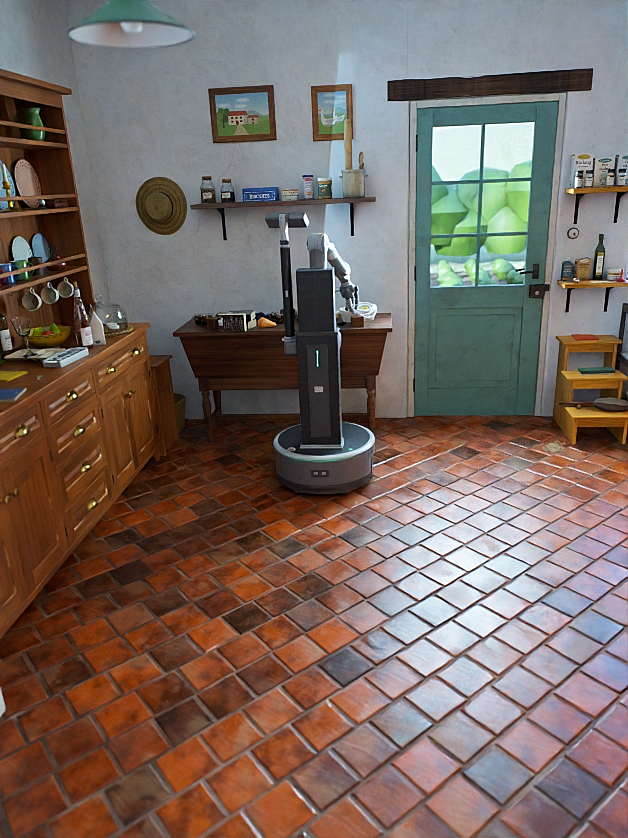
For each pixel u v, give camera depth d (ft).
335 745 6.722
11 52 11.402
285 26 13.121
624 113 13.114
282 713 7.140
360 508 11.522
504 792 6.110
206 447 14.526
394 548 10.223
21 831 5.945
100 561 10.232
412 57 13.110
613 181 13.070
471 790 6.143
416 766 6.420
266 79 13.491
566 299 14.493
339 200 13.512
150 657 8.104
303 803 6.090
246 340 13.641
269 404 16.020
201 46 13.387
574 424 13.648
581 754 6.472
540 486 12.028
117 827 5.942
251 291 15.076
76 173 13.798
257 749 6.695
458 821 5.853
